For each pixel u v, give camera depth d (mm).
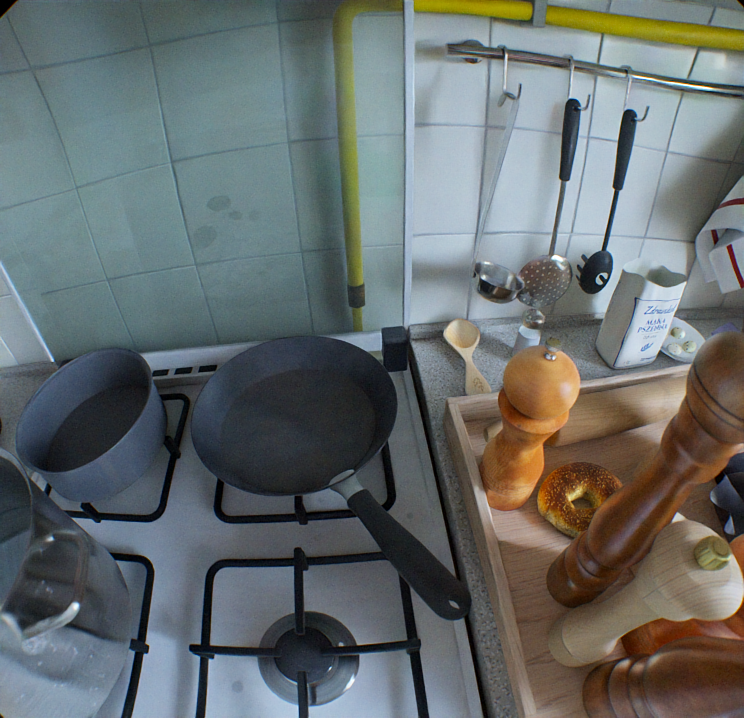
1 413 539
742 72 396
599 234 570
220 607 369
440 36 375
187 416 570
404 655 335
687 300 672
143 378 533
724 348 155
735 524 354
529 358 314
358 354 543
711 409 157
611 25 333
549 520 394
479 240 482
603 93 420
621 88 413
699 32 337
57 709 212
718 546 155
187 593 377
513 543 385
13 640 182
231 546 424
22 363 608
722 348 155
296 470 449
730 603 149
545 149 477
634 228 562
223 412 509
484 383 559
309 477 442
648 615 191
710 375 157
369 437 482
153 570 381
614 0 343
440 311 641
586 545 286
